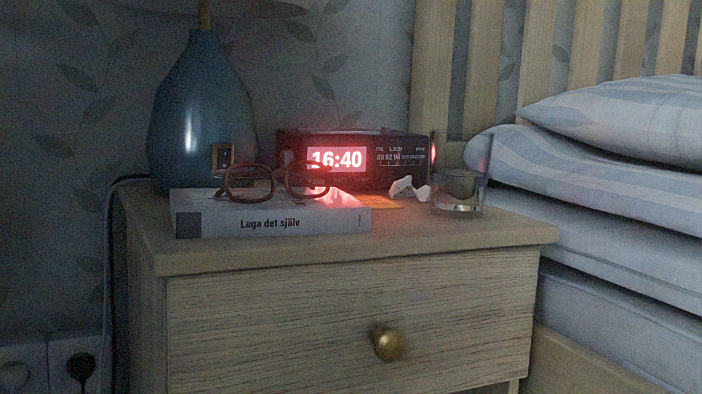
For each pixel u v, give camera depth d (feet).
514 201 3.054
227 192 1.913
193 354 1.782
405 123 3.452
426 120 3.285
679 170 2.830
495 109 3.531
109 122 2.795
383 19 3.279
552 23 3.592
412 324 2.097
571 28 3.834
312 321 1.929
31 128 2.665
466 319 2.194
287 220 1.916
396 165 2.804
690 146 2.433
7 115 2.618
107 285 2.706
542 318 2.637
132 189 2.601
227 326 1.811
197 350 1.785
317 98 3.201
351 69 3.253
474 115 3.475
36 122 2.669
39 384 2.749
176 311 1.737
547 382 2.480
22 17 2.577
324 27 3.148
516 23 3.650
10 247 2.715
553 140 3.171
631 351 2.222
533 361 2.551
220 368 1.826
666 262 2.088
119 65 2.769
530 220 2.329
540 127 3.328
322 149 2.632
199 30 2.402
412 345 2.113
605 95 2.816
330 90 3.224
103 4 2.697
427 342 2.138
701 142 2.389
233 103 2.379
